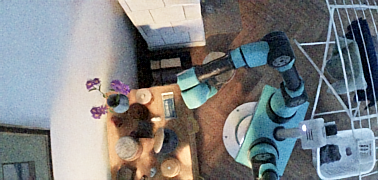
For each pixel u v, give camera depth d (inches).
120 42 79.65
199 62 98.50
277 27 99.05
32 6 34.58
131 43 92.57
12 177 26.00
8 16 28.79
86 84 48.28
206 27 100.45
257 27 99.47
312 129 31.86
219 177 91.48
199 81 42.22
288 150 60.34
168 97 59.79
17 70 30.84
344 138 90.59
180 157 57.93
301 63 96.29
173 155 58.08
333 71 73.99
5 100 27.85
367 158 82.19
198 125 86.43
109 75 67.62
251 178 90.76
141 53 100.36
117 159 58.59
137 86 95.44
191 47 99.61
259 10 100.57
